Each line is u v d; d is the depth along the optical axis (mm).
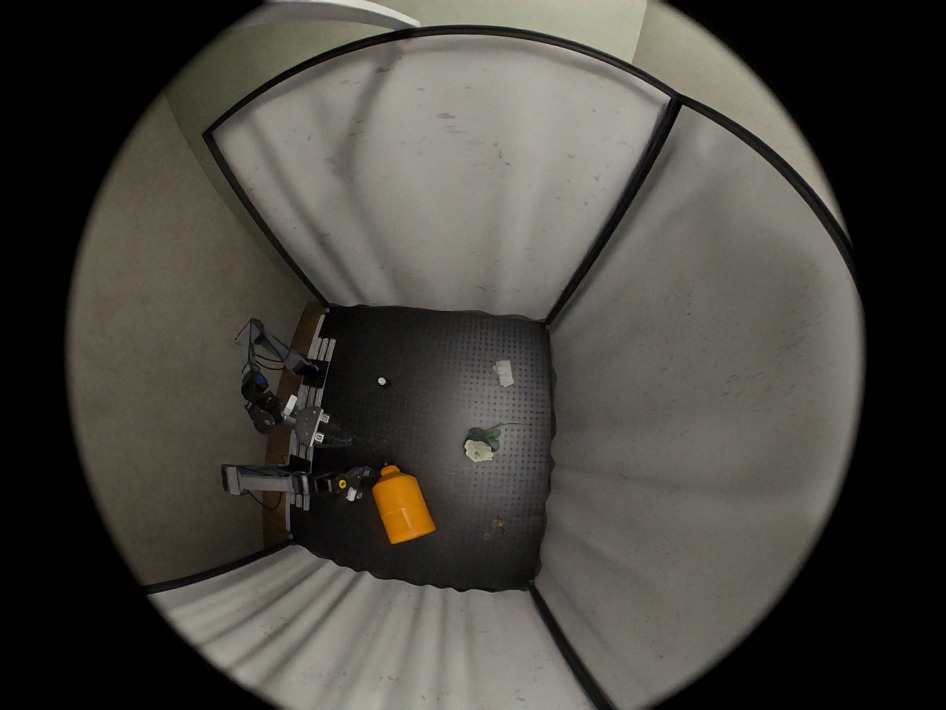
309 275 828
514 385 923
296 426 423
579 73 161
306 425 442
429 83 225
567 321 818
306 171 382
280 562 433
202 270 751
